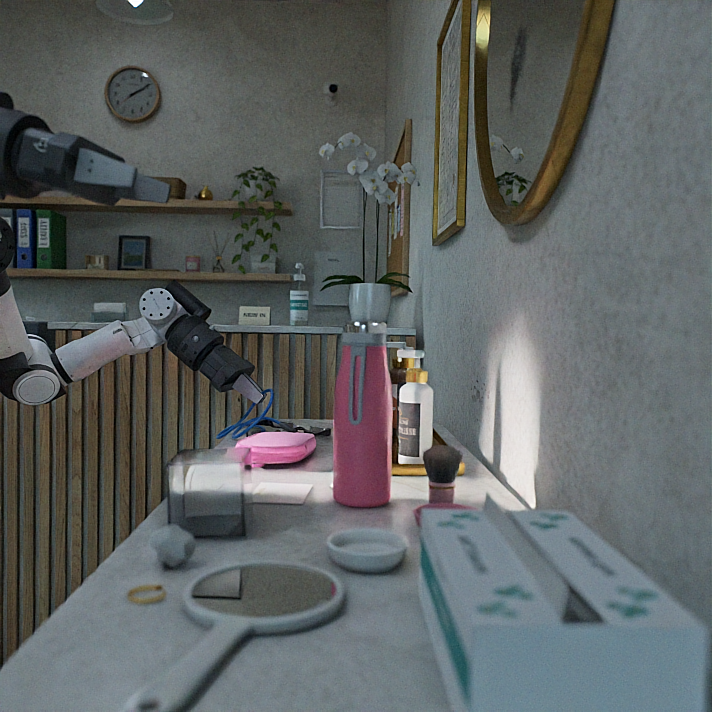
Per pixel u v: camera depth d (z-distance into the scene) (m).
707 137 0.471
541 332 0.844
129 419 2.018
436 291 1.765
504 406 1.025
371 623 0.521
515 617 0.368
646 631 0.360
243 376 1.345
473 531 0.516
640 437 0.565
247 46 3.977
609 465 0.628
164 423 2.038
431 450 0.862
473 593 0.399
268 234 3.767
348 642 0.490
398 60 3.126
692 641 0.361
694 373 0.482
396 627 0.516
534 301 0.876
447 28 1.602
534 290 0.877
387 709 0.408
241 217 4.020
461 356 1.390
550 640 0.360
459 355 1.413
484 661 0.360
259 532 0.736
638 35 0.585
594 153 0.679
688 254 0.493
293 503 0.846
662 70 0.539
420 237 2.141
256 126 3.998
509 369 0.998
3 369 1.232
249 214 3.989
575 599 0.446
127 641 0.488
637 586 0.415
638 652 0.361
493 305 1.109
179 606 0.547
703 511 0.468
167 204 3.755
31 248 3.764
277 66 3.985
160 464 2.025
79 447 2.019
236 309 4.044
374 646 0.485
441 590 0.460
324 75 3.991
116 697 0.417
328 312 4.052
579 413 0.707
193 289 4.035
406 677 0.444
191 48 3.974
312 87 3.993
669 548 0.514
